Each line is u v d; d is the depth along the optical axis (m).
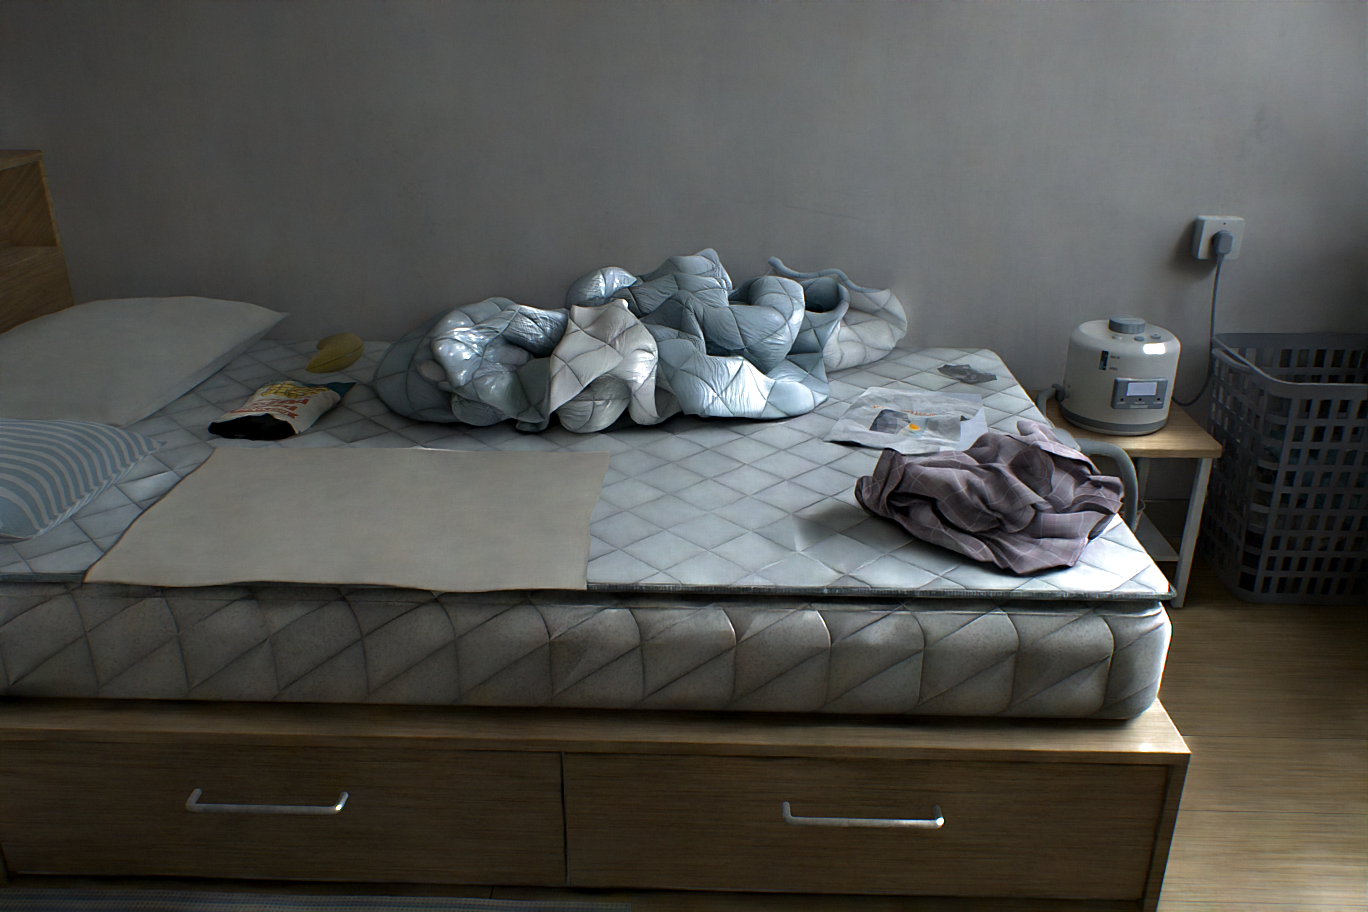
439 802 1.507
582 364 1.823
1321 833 1.688
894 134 2.280
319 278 2.432
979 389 2.126
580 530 1.565
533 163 2.324
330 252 2.409
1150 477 2.557
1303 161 2.277
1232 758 1.853
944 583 1.432
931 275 2.391
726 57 2.232
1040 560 1.450
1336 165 2.279
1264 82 2.221
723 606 1.437
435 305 2.448
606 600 1.445
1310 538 2.288
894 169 2.307
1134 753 1.441
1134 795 1.469
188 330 2.074
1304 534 2.233
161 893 1.560
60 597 1.455
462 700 1.487
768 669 1.446
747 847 1.521
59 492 1.507
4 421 1.648
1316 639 2.193
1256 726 1.933
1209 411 2.400
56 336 1.952
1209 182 2.299
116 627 1.452
